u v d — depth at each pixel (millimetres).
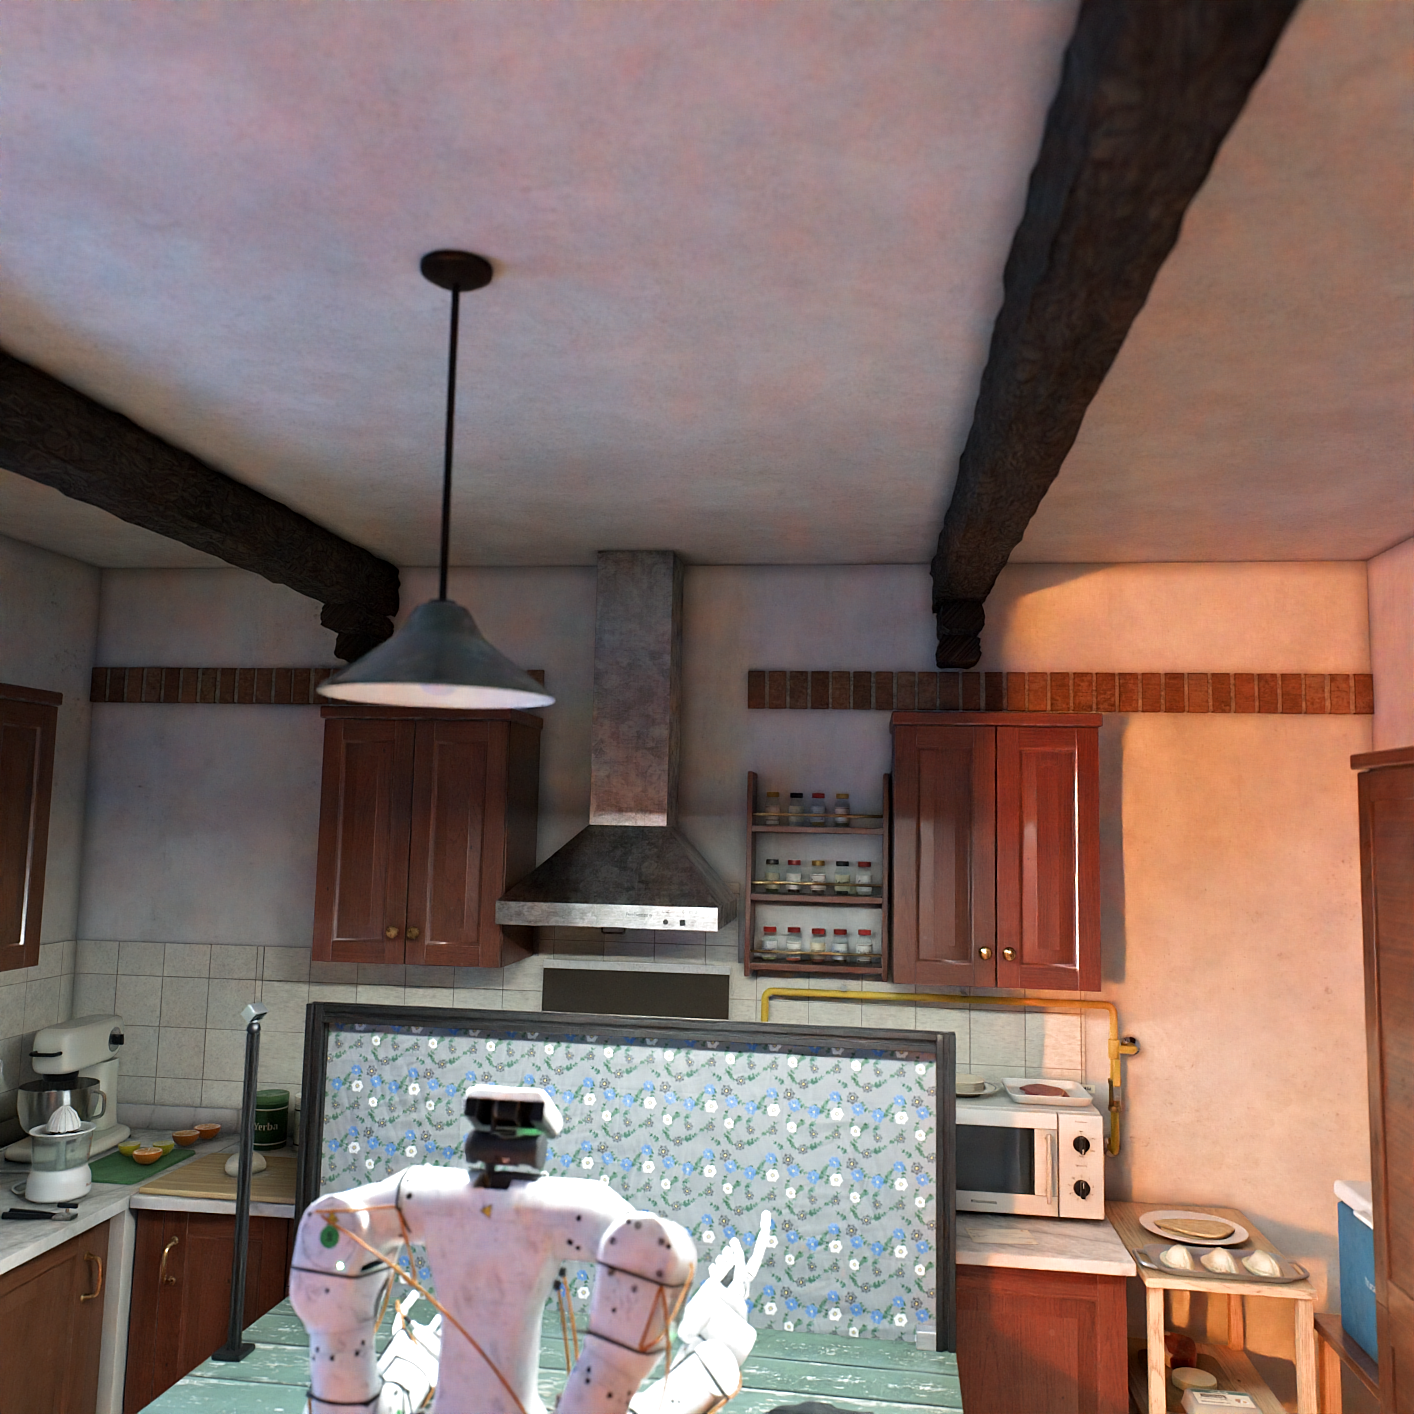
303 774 3718
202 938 3708
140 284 1781
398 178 1467
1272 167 1404
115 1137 3443
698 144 1379
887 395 2162
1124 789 3396
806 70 1240
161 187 1504
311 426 2408
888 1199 2566
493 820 3286
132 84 1294
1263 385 2079
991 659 3480
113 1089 3548
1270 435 2337
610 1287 1565
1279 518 2945
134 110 1341
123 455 2354
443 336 1943
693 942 3503
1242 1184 3256
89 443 2243
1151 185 1151
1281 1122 3258
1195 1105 3290
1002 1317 2759
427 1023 2718
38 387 2120
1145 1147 3296
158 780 3778
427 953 3274
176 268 1725
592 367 2060
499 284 1750
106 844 3780
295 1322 2562
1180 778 3379
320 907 3326
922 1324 2531
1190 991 3321
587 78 1262
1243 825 3345
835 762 3509
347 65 1251
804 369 2048
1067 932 3067
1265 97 1272
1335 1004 3270
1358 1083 3243
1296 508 2852
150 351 2038
